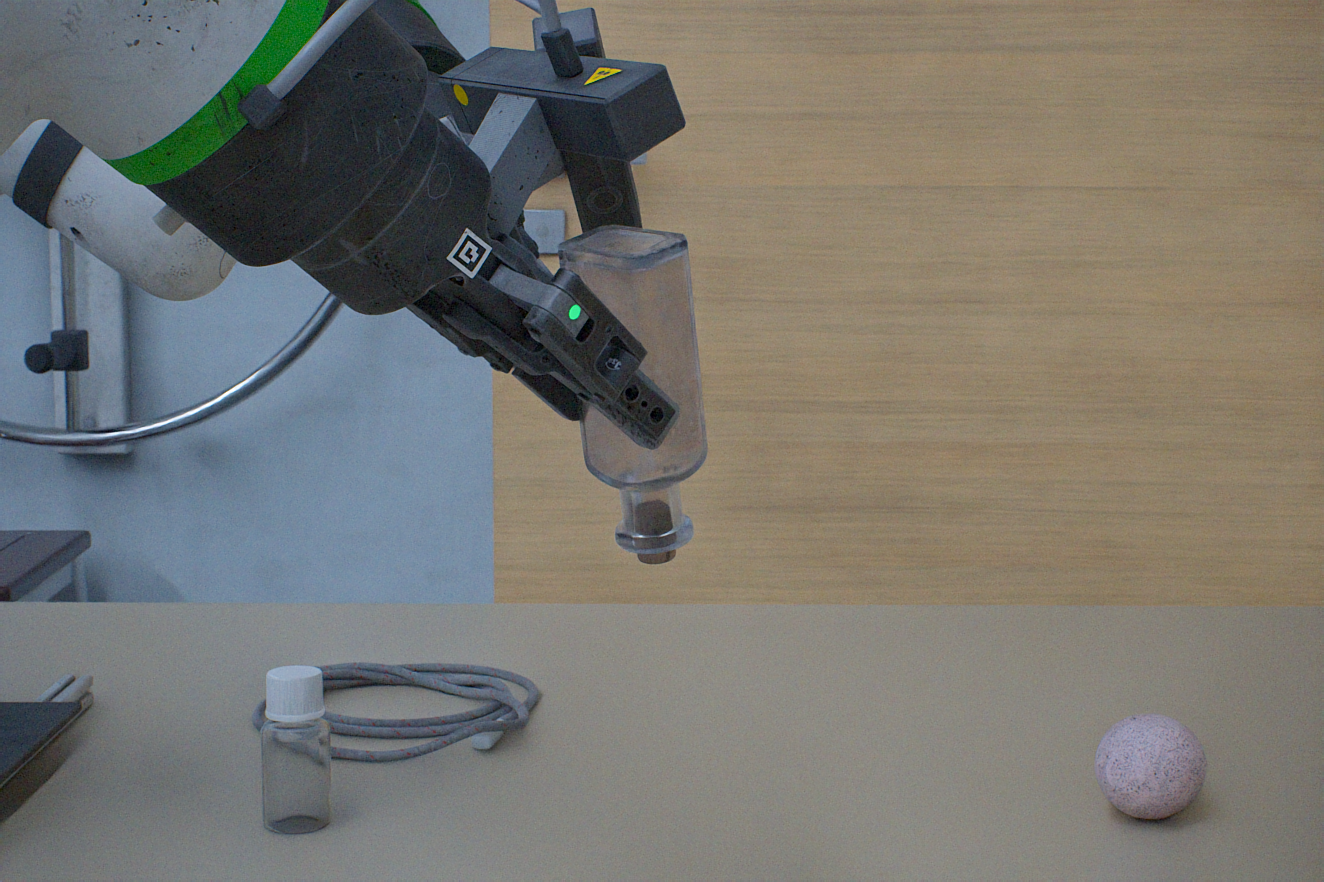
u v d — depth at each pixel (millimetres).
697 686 1435
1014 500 2437
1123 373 2415
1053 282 2402
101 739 1295
